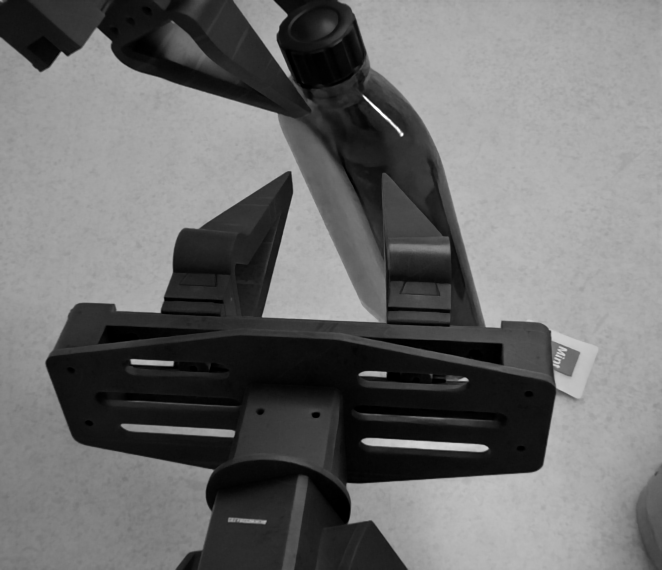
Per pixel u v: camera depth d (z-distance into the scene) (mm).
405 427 271
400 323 273
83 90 817
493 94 815
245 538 227
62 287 719
